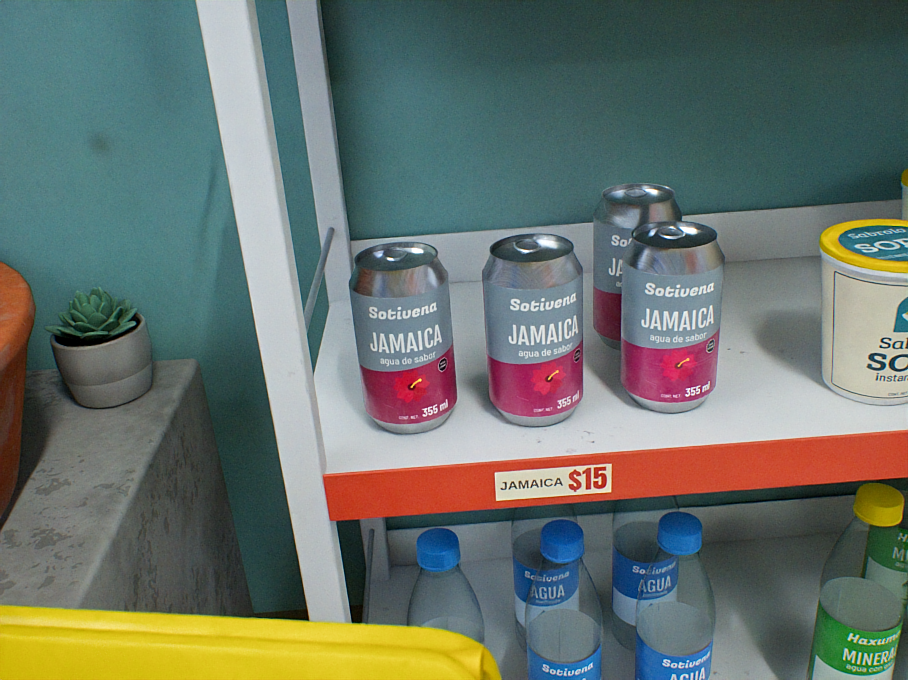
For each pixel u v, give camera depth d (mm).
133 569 670
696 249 560
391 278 558
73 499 673
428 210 830
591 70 780
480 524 982
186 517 806
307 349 542
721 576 953
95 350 766
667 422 603
